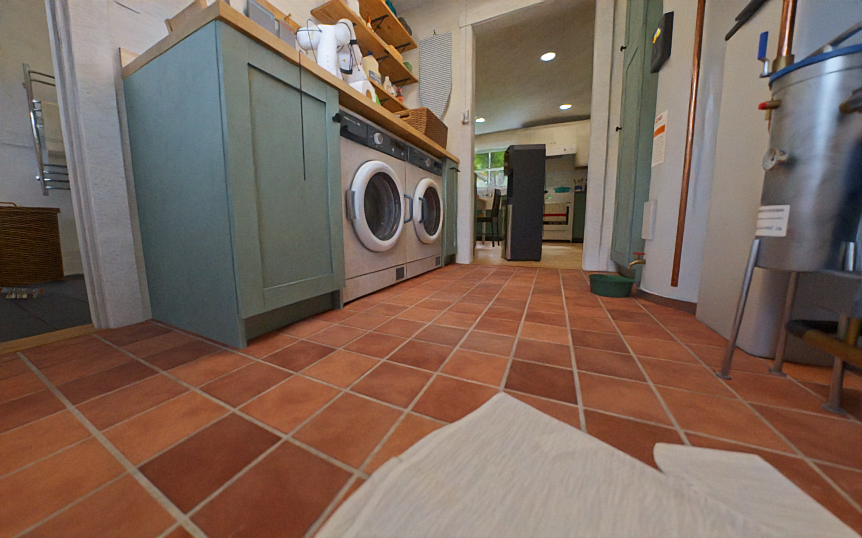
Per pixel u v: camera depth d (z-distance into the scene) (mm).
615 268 1993
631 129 1600
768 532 289
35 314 1090
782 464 382
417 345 811
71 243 2041
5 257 1620
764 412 491
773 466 379
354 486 366
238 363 702
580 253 3244
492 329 927
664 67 1149
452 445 427
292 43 1498
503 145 5769
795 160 497
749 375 614
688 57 1030
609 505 327
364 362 711
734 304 779
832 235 474
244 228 755
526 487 354
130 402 538
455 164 2337
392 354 755
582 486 353
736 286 775
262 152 797
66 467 386
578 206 4804
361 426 481
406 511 320
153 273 990
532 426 466
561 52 3062
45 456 406
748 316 720
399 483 356
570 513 319
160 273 963
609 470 376
